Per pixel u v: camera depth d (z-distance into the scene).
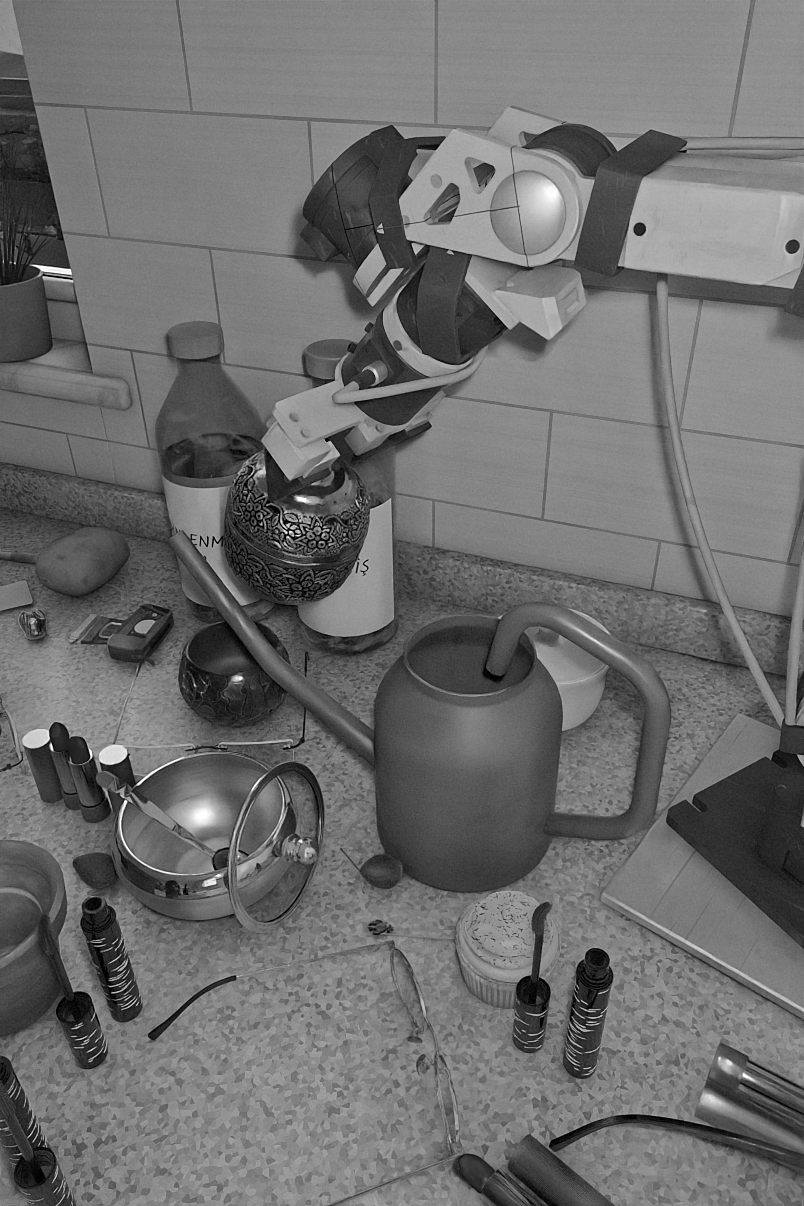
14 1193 0.474
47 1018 0.550
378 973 0.570
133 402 0.909
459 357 0.507
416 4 0.631
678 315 0.677
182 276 0.812
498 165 0.432
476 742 0.549
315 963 0.577
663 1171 0.479
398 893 0.618
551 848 0.647
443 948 0.584
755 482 0.724
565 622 0.521
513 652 0.557
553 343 0.723
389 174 0.466
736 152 0.609
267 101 0.703
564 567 0.830
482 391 0.767
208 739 0.739
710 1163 0.481
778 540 0.743
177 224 0.786
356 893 0.618
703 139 0.460
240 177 0.743
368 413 0.560
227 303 0.810
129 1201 0.470
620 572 0.812
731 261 0.417
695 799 0.660
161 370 0.876
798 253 0.404
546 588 0.833
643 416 0.728
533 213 0.435
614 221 0.428
